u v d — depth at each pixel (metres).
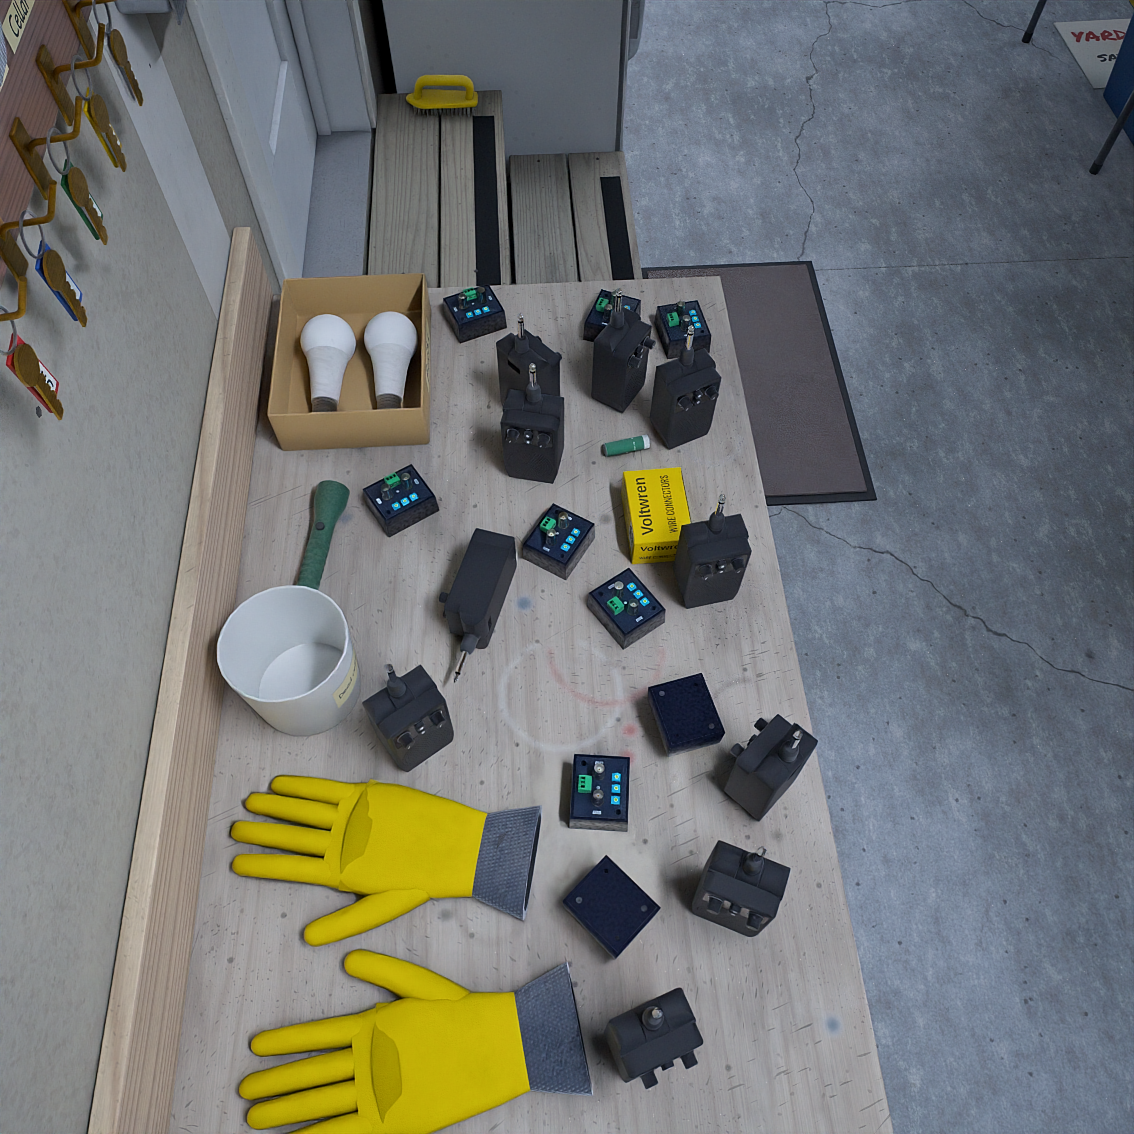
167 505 0.837
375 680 0.904
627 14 2.168
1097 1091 1.540
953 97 2.847
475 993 0.751
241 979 0.772
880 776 1.800
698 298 1.159
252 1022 0.757
